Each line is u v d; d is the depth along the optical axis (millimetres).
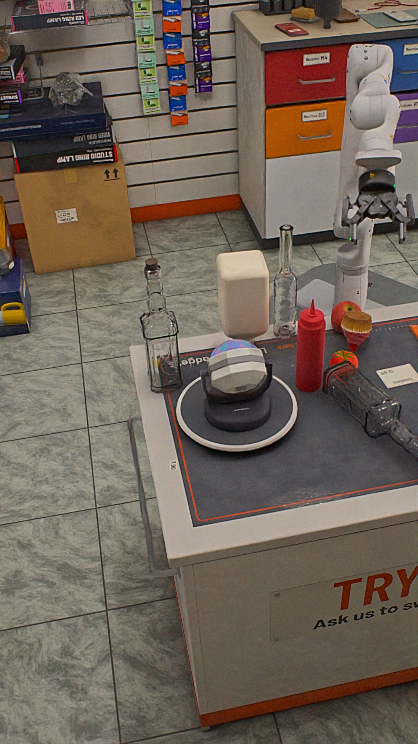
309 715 1591
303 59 2589
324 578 1301
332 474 1301
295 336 1616
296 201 2938
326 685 1556
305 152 2814
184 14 2840
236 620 1330
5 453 2254
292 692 1545
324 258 3046
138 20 2763
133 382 2488
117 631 1770
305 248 3115
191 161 3223
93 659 1716
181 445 1373
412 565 1330
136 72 2941
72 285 2974
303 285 2354
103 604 1830
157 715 1607
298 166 2845
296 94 2665
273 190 2888
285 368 1533
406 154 2903
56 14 2528
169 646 1734
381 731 1557
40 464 2212
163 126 3101
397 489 1268
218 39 2923
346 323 1521
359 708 1598
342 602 1361
